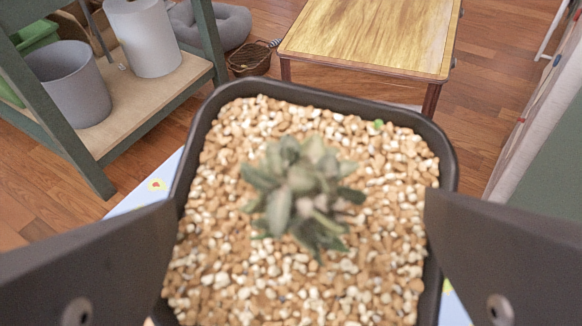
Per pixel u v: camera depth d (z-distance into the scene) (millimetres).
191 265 104
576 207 900
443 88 1838
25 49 1506
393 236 106
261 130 114
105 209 1500
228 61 1907
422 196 107
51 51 1465
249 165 68
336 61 841
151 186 481
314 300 101
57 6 1096
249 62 2045
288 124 114
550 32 1111
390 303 101
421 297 101
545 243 59
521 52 1981
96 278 67
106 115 1535
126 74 1718
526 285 63
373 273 104
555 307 58
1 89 1539
